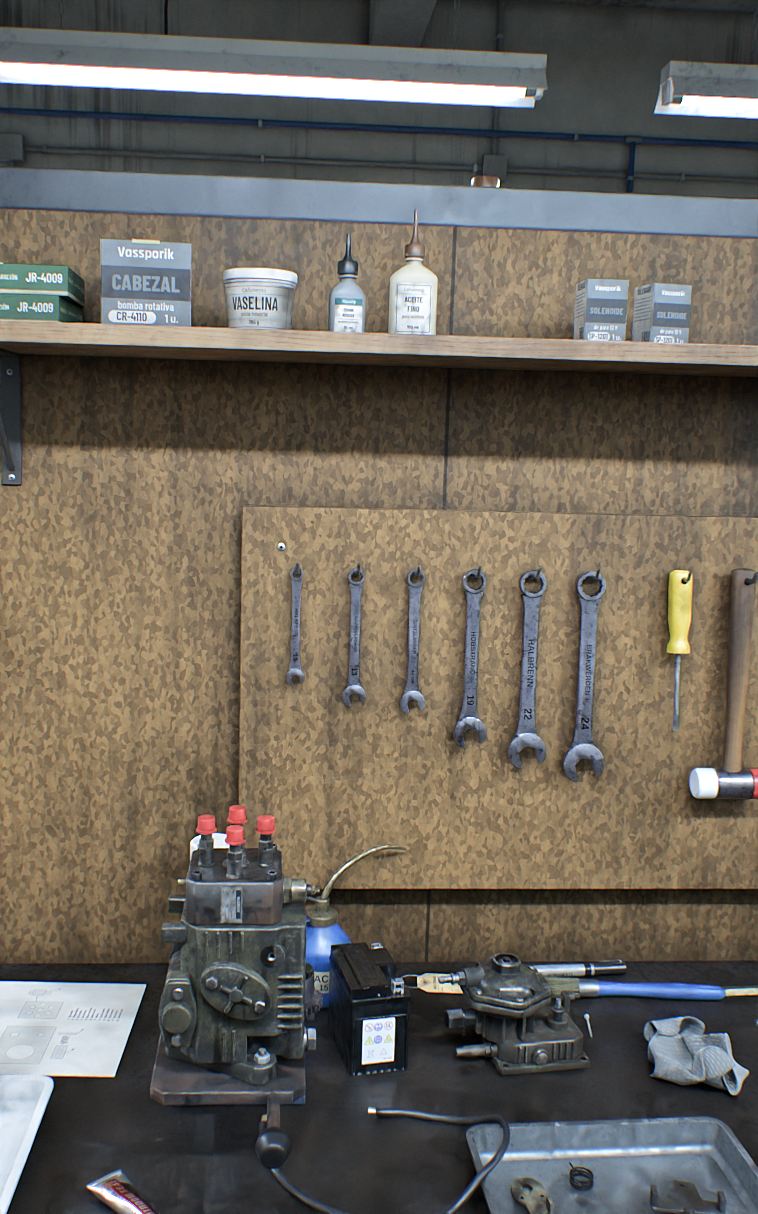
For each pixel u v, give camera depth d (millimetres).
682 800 1482
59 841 1473
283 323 1261
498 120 4184
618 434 1441
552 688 1447
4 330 1179
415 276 1292
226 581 1436
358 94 2455
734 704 1428
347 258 1264
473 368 1413
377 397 1413
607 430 1439
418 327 1300
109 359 1385
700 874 1500
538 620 1415
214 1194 1051
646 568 1431
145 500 1414
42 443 1394
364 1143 1134
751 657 1459
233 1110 1183
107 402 1392
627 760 1469
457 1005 1416
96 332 1186
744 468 1459
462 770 1456
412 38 3933
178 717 1459
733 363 1236
